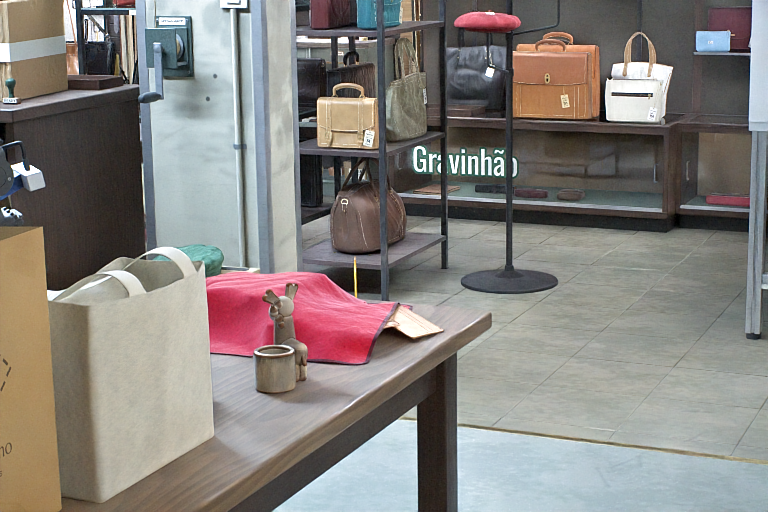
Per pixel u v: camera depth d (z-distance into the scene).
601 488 3.772
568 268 6.194
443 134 6.081
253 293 2.306
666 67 6.961
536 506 3.662
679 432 4.177
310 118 8.075
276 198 4.311
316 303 2.298
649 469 3.897
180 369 1.763
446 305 5.622
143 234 4.610
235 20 4.171
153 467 1.741
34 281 1.563
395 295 5.788
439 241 6.125
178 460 1.784
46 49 4.287
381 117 5.539
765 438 4.114
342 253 5.878
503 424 4.270
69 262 4.272
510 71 5.772
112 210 4.449
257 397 2.019
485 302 5.657
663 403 4.431
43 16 4.263
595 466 3.926
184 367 1.775
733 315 5.410
